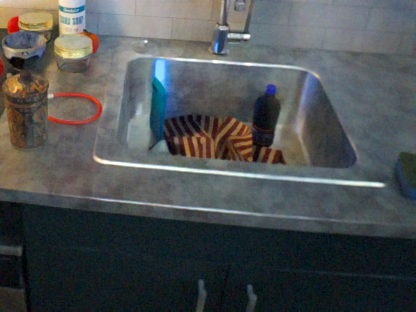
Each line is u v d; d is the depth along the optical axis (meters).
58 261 0.970
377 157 0.907
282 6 1.263
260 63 1.230
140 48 1.282
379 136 0.970
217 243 0.889
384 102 1.077
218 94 1.271
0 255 0.972
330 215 0.787
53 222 0.922
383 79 1.165
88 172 0.883
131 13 1.331
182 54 1.270
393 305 0.905
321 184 0.852
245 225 0.807
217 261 0.910
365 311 0.922
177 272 0.938
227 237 0.879
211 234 0.880
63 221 0.917
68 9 1.245
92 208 0.836
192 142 1.185
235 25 1.305
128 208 0.825
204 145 1.160
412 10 1.217
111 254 0.939
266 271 0.905
